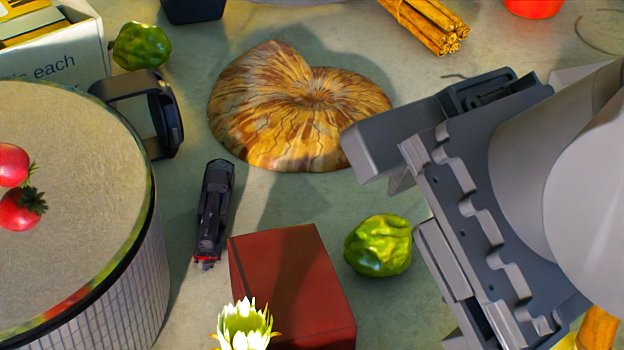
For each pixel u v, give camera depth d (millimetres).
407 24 733
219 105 652
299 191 606
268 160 618
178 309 535
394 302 541
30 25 630
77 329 431
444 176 309
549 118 301
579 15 759
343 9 760
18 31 625
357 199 602
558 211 223
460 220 305
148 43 670
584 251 224
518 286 307
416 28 727
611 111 214
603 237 219
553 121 299
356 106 642
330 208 596
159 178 613
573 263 227
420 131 340
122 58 680
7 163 451
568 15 759
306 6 762
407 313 536
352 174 619
